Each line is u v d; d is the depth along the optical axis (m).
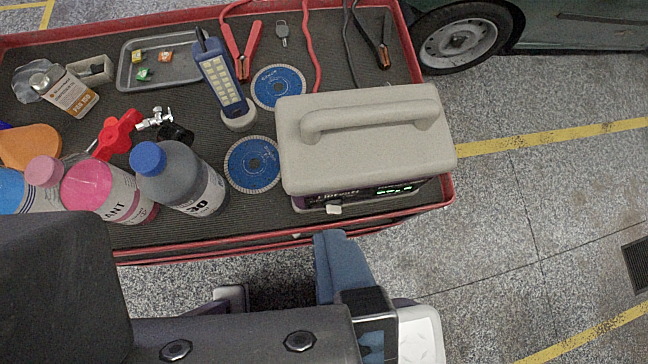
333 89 0.643
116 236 0.485
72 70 0.560
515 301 1.362
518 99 1.771
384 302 0.057
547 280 1.417
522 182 1.584
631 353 1.331
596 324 1.365
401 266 1.358
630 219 1.608
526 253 1.452
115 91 0.575
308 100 0.402
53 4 1.576
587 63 1.996
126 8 1.630
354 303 0.057
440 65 1.634
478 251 1.426
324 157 0.379
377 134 0.399
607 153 1.745
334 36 0.690
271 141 0.584
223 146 0.570
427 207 0.547
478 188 1.537
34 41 0.579
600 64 2.021
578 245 1.504
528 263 1.435
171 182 0.349
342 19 0.711
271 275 1.271
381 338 0.053
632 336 1.364
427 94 0.431
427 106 0.356
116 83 0.554
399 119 0.355
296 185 0.365
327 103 0.405
